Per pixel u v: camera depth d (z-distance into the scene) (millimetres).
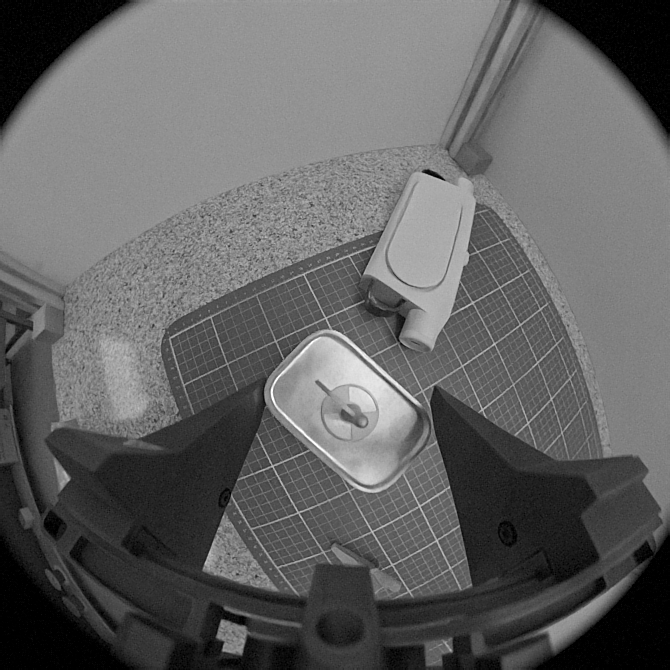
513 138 210
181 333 213
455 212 217
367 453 100
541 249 262
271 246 241
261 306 223
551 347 228
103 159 131
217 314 219
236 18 77
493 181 284
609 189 128
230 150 207
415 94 204
